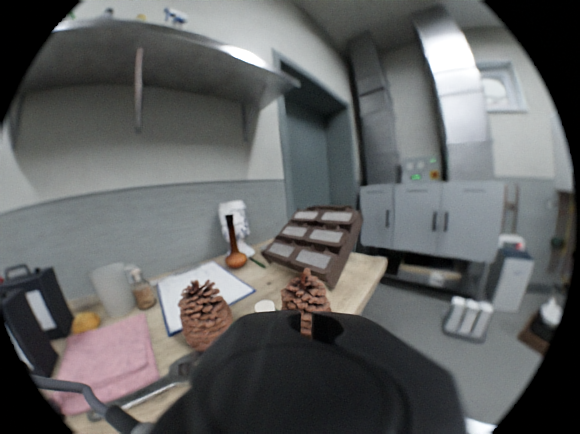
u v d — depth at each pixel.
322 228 0.469
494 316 0.694
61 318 0.159
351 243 0.417
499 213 0.694
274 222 0.877
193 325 0.203
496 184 0.686
